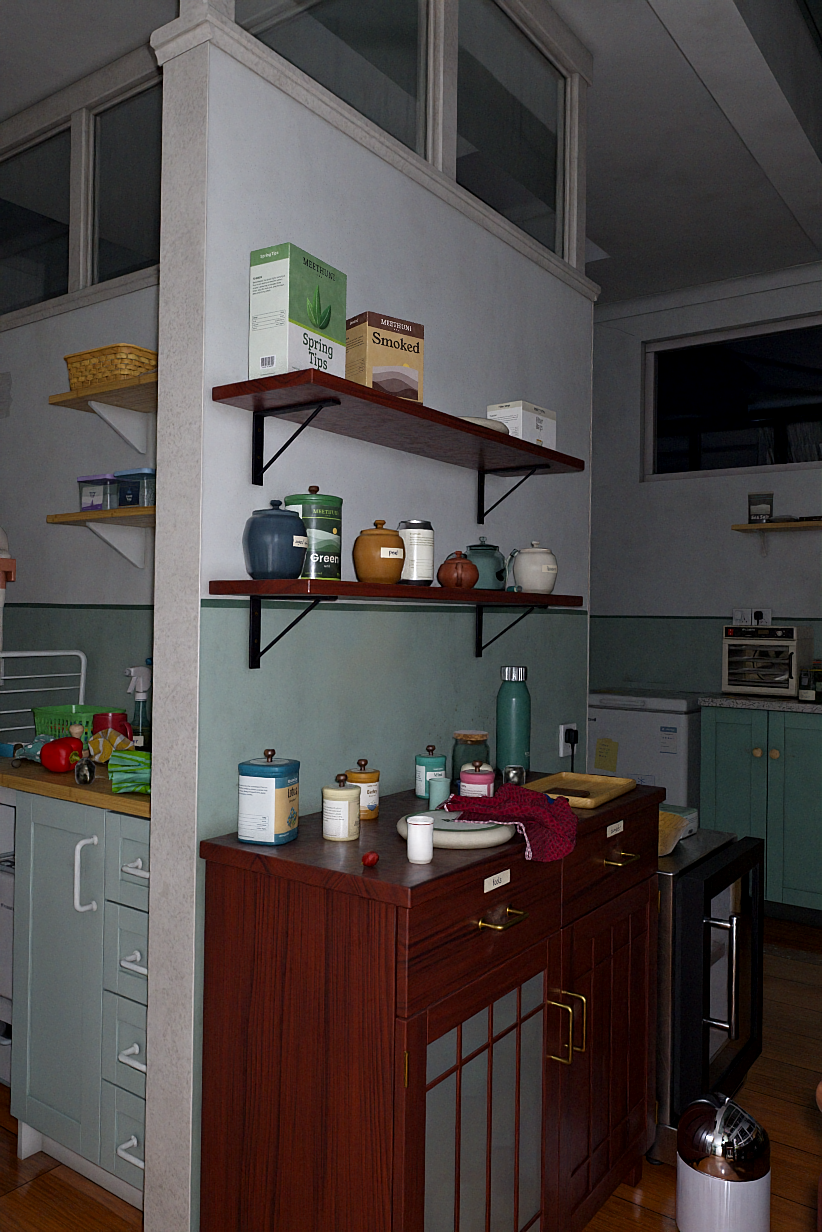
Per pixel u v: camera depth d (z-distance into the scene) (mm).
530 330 2276
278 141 1553
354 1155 1242
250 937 1362
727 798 3702
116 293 2572
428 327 1917
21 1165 1945
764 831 3611
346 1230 1248
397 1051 1204
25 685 2814
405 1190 1198
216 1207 1395
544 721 2350
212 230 1436
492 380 2129
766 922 3595
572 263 2520
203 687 1427
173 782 1443
